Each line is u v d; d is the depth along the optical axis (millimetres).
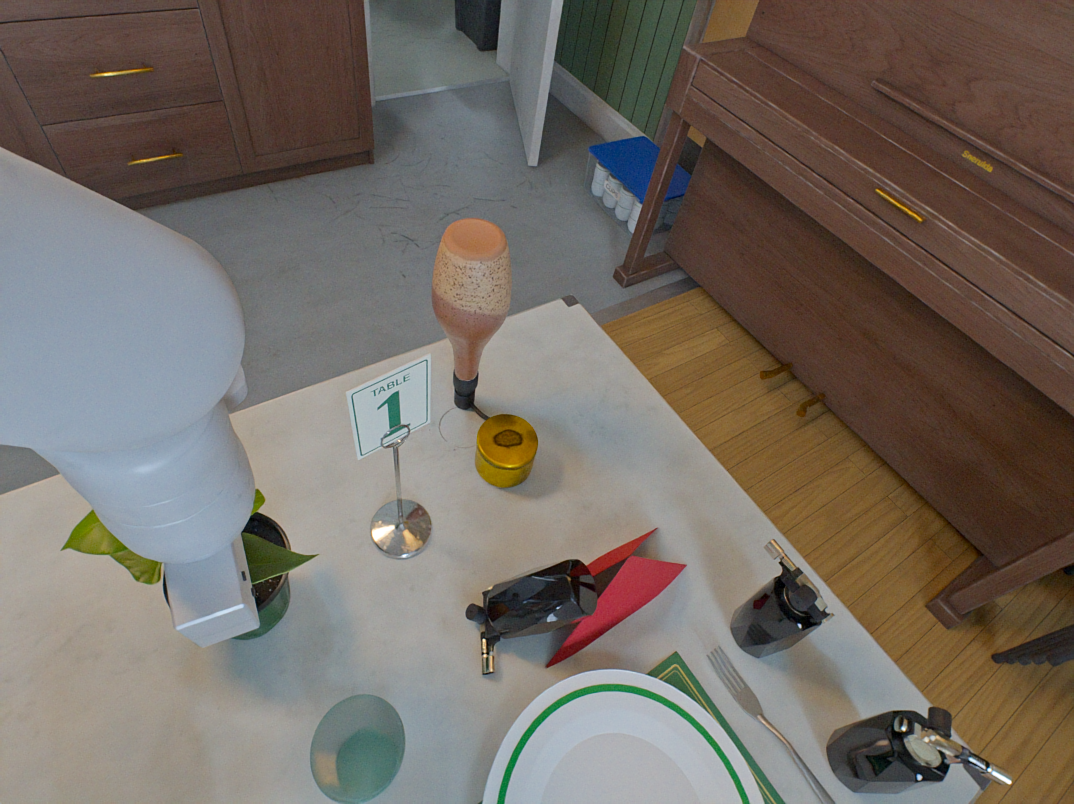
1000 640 1468
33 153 1745
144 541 280
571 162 2604
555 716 534
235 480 295
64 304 132
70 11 1569
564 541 667
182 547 294
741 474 1679
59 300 131
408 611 597
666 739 541
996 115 1221
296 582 601
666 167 1770
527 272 2105
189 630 319
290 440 702
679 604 638
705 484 739
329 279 1953
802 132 1341
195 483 255
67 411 147
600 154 2328
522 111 2640
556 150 2651
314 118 2128
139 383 160
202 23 1744
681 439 778
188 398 179
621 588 582
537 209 2351
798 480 1692
